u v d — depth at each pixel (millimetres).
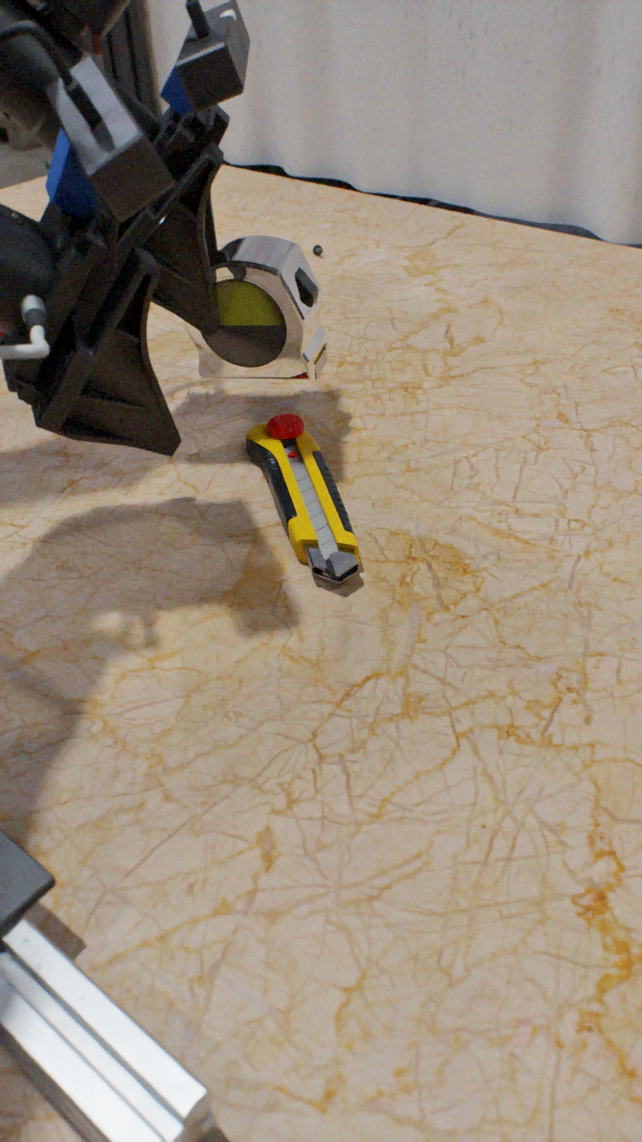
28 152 4651
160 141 523
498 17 907
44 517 582
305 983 337
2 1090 312
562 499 577
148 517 578
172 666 471
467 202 1040
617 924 351
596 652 468
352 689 454
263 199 1094
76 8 497
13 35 376
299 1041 321
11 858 342
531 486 590
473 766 413
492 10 909
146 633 492
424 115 1022
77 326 449
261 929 355
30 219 438
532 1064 312
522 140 957
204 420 674
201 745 429
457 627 487
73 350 442
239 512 579
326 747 425
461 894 364
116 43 1177
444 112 1004
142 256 422
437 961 342
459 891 365
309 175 1160
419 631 485
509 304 822
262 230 1005
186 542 556
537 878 368
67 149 411
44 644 488
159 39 1201
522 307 815
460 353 747
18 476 622
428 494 587
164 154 528
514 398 684
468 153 1009
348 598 509
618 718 433
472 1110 302
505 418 660
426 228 991
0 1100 309
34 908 365
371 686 455
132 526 571
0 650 485
